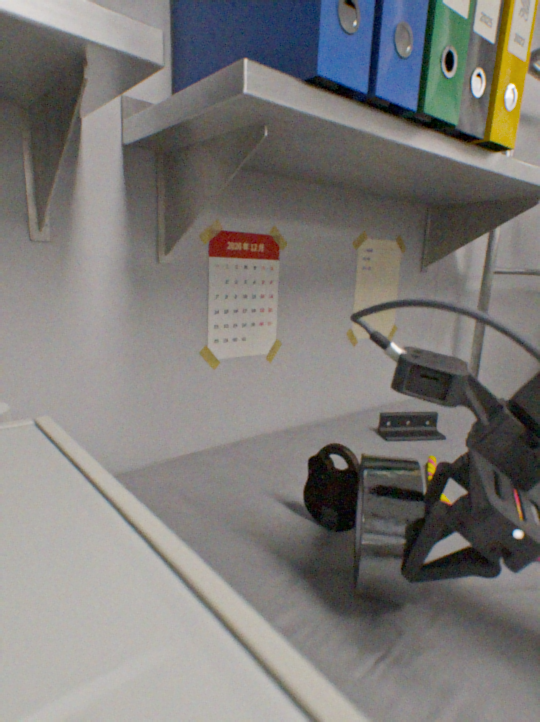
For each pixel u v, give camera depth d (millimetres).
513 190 861
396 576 371
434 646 376
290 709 144
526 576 468
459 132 673
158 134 566
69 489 273
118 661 159
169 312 719
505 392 1541
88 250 627
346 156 638
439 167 688
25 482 280
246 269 793
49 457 316
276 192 804
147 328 701
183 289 726
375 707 323
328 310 941
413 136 583
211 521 541
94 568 205
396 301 285
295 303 880
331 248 913
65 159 590
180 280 720
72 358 640
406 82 524
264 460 715
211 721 140
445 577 338
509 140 685
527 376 1627
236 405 837
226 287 774
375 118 536
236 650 164
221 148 556
